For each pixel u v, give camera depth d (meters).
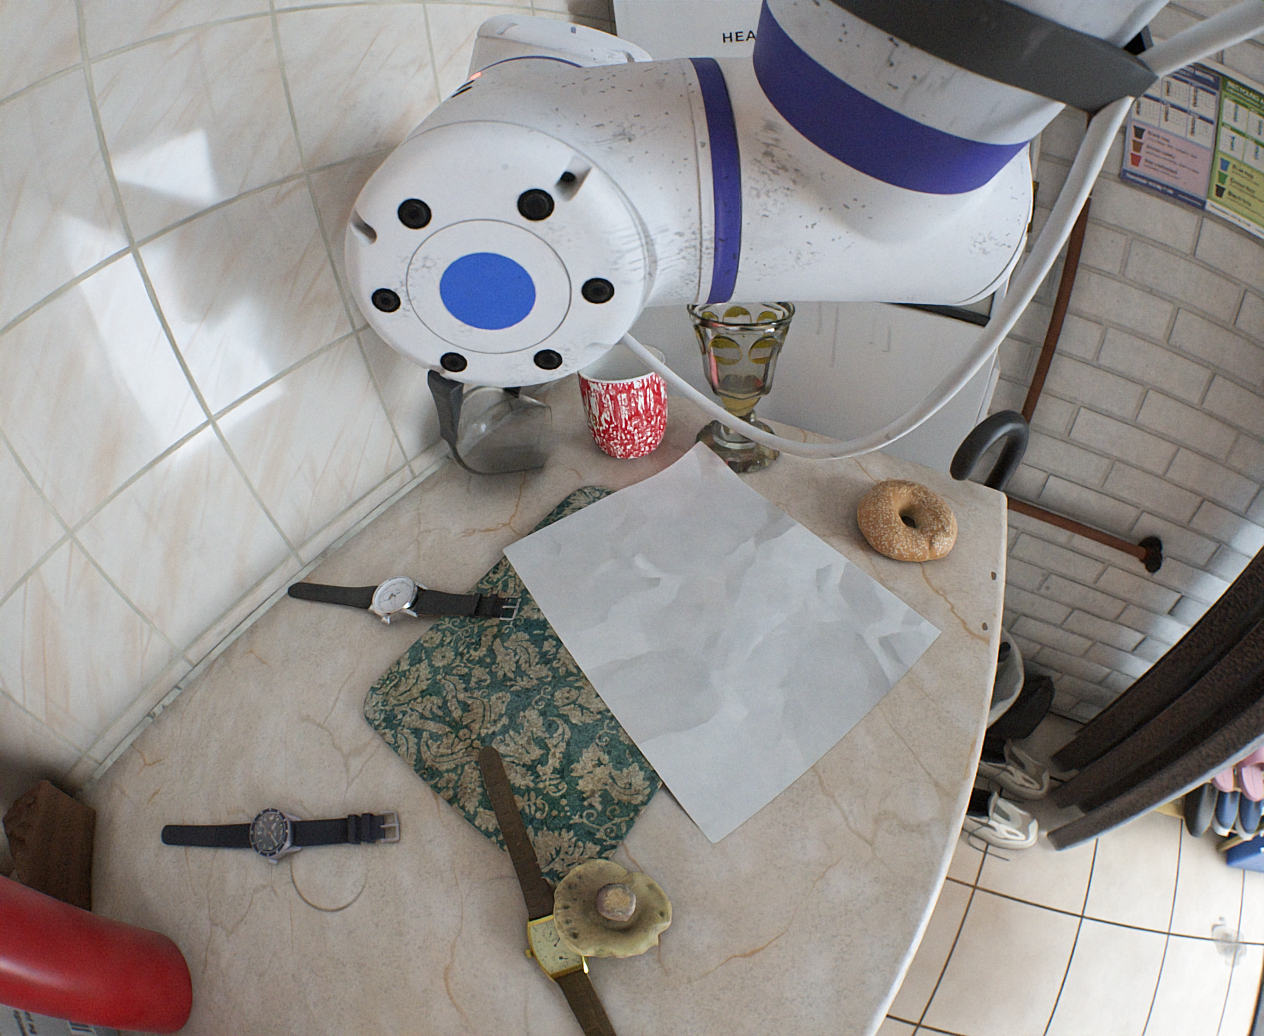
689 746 0.262
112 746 0.240
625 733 0.273
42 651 0.185
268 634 0.350
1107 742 0.682
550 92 0.118
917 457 0.539
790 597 0.338
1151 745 0.516
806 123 0.100
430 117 0.118
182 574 0.298
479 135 0.098
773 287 0.159
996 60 0.050
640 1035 0.142
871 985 0.144
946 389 0.131
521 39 0.158
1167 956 0.326
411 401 0.463
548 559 0.388
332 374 0.379
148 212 0.195
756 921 0.184
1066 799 0.726
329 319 0.358
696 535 0.392
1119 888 0.534
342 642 0.343
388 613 0.346
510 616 0.348
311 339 0.350
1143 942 0.395
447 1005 0.152
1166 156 0.289
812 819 0.222
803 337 0.540
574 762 0.261
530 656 0.321
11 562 0.161
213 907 0.169
